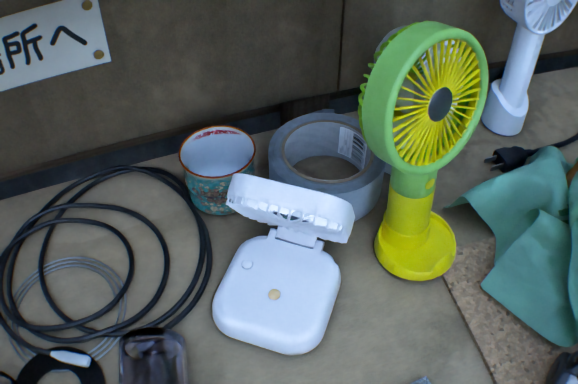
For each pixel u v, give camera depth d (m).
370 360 0.377
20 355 0.369
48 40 0.399
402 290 0.421
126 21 0.417
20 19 0.375
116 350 0.380
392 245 0.439
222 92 0.508
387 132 0.321
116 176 0.513
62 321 0.395
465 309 0.402
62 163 0.565
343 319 0.402
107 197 0.493
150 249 0.449
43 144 0.470
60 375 0.361
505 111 0.537
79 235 0.459
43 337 0.377
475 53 0.342
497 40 0.589
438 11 0.528
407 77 0.314
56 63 0.417
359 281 0.428
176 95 0.491
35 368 0.360
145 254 0.445
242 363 0.376
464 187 0.503
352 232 0.464
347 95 0.652
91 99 0.457
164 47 0.449
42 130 0.459
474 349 0.380
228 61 0.485
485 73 0.354
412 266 0.422
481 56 0.343
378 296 0.417
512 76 0.516
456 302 0.408
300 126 0.495
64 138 0.475
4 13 0.366
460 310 0.403
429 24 0.323
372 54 0.541
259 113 0.623
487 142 0.552
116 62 0.441
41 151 0.474
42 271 0.423
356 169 0.520
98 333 0.378
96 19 0.404
